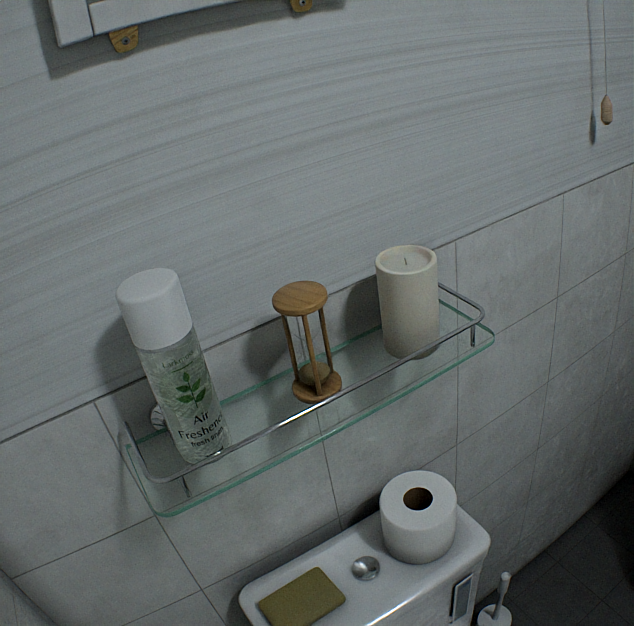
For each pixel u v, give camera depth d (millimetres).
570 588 1377
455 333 607
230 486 514
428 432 882
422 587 724
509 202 770
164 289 441
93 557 631
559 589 1384
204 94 489
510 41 650
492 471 1067
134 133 470
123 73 440
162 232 525
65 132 435
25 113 408
